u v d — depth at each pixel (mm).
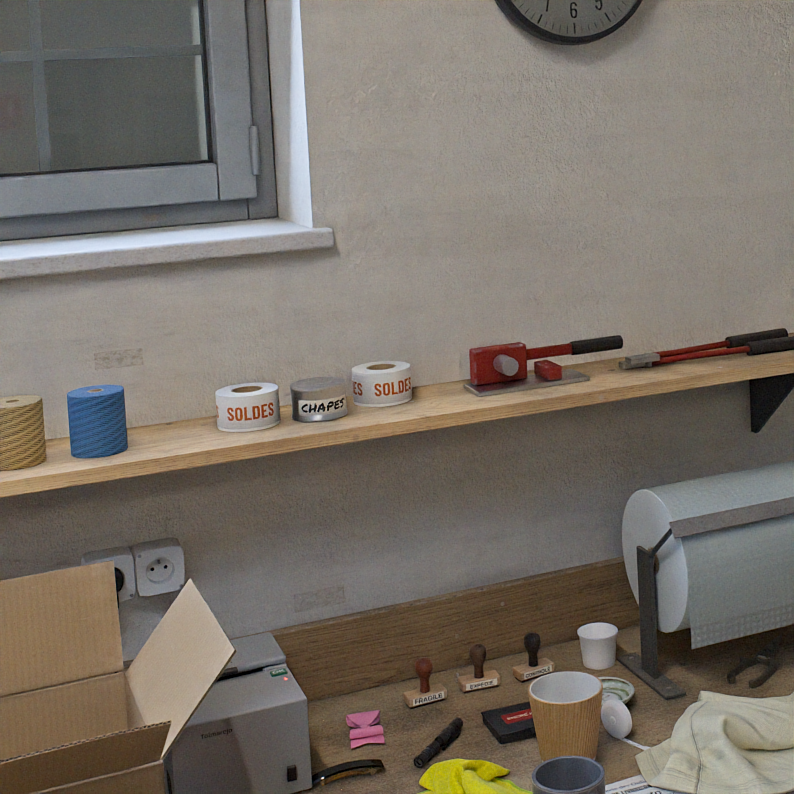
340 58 2196
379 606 2258
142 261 2057
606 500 2425
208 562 2140
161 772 1501
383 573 2259
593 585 2376
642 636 2218
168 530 2112
